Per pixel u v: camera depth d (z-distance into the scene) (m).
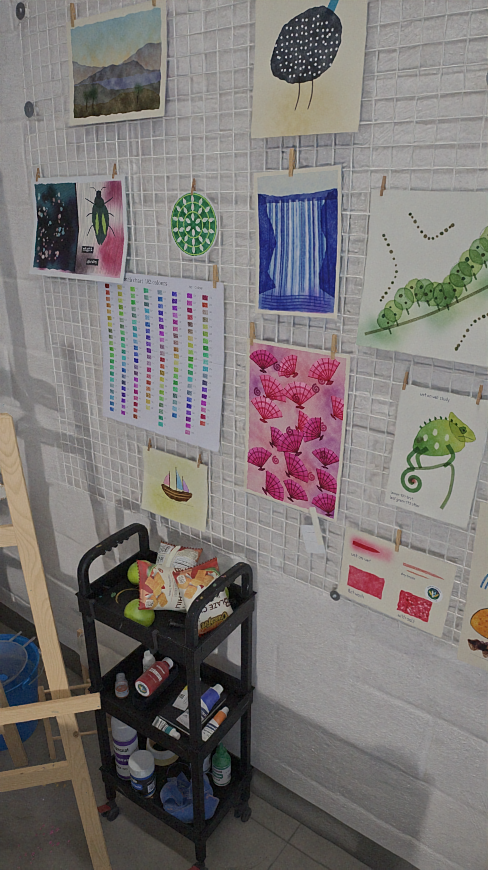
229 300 1.248
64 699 1.257
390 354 1.066
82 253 1.415
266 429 1.254
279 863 1.533
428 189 0.943
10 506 1.189
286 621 1.424
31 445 1.874
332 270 1.052
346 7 0.906
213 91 1.124
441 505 1.053
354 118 0.943
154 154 1.249
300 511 1.268
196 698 1.262
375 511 1.185
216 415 1.311
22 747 1.748
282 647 1.463
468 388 1.000
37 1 1.319
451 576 1.095
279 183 1.068
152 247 1.331
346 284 1.079
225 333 1.280
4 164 1.554
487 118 0.861
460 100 0.874
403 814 1.385
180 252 1.256
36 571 1.229
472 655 1.112
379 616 1.258
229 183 1.162
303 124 0.996
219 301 1.229
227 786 1.592
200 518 1.447
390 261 0.989
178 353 1.341
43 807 1.673
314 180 1.027
